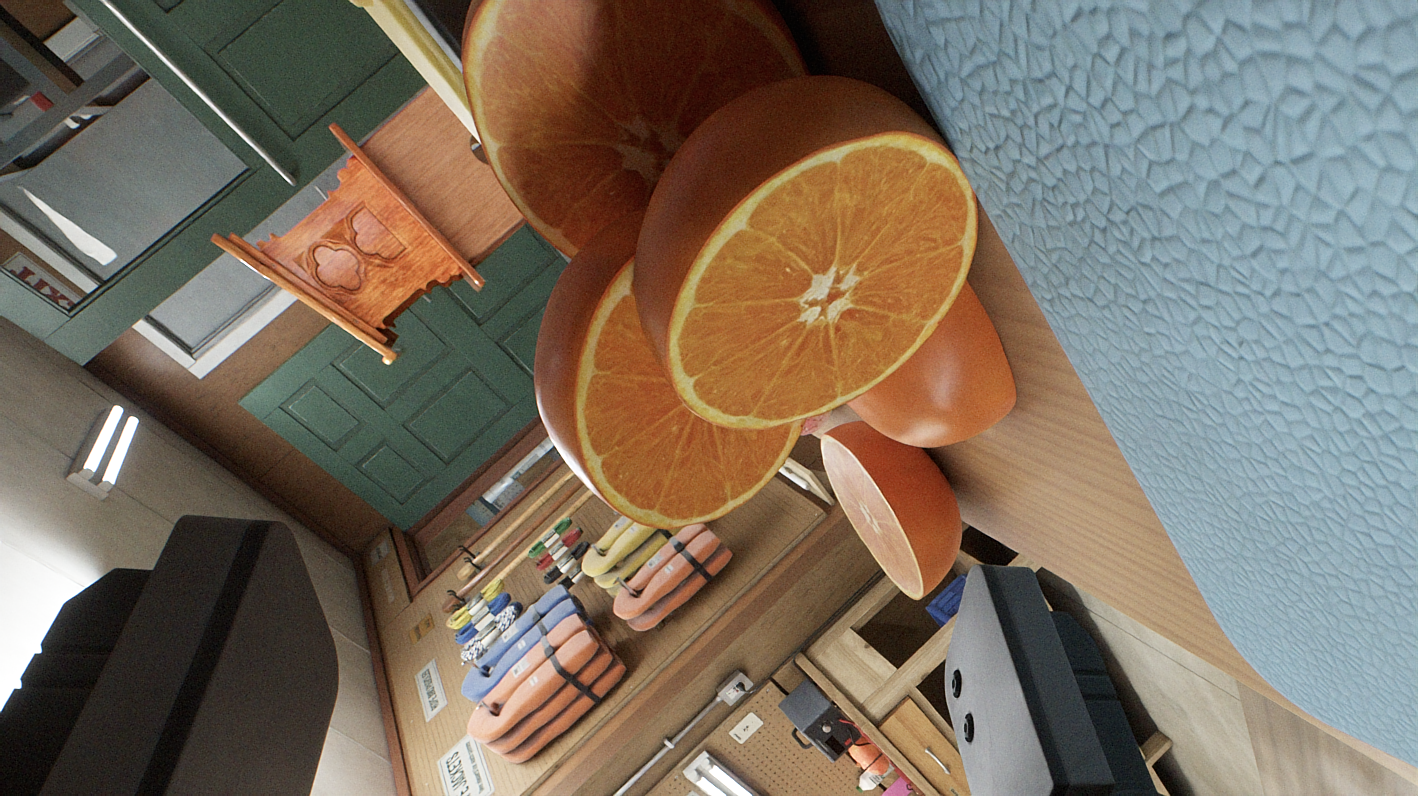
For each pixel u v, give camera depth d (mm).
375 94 3753
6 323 4621
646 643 3567
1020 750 102
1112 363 190
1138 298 165
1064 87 139
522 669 3448
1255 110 115
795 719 3370
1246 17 107
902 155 168
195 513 4527
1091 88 135
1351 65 101
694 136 163
